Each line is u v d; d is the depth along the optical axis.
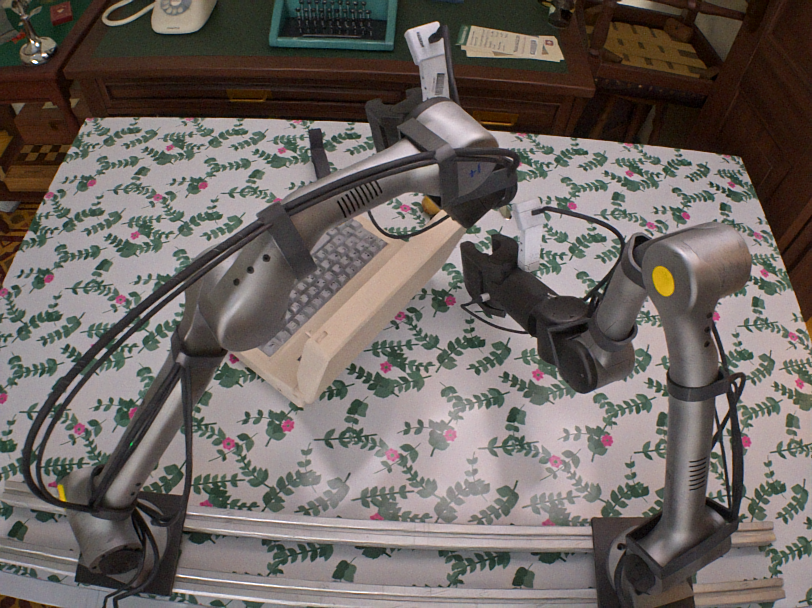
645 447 0.850
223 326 0.457
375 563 0.749
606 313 0.608
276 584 0.700
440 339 0.939
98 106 1.447
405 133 0.490
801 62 1.111
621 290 0.573
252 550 0.749
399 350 0.925
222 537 0.756
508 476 0.821
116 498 0.578
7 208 2.044
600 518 0.755
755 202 1.149
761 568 0.749
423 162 0.463
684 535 0.593
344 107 1.449
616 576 0.678
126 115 2.069
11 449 0.800
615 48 1.586
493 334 0.948
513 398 0.888
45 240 1.018
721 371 0.522
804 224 1.228
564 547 0.739
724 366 0.684
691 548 0.596
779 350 0.952
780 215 1.243
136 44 1.380
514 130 1.496
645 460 0.839
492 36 1.427
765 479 0.824
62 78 1.469
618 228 1.086
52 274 0.977
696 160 1.208
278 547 0.754
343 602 0.692
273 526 0.745
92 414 0.841
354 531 0.747
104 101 1.435
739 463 0.559
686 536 0.593
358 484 0.807
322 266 0.951
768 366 0.934
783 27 1.140
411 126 0.494
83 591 0.703
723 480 0.823
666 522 0.605
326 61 1.347
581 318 0.706
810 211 1.175
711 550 0.607
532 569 0.750
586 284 1.011
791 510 0.796
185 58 1.346
